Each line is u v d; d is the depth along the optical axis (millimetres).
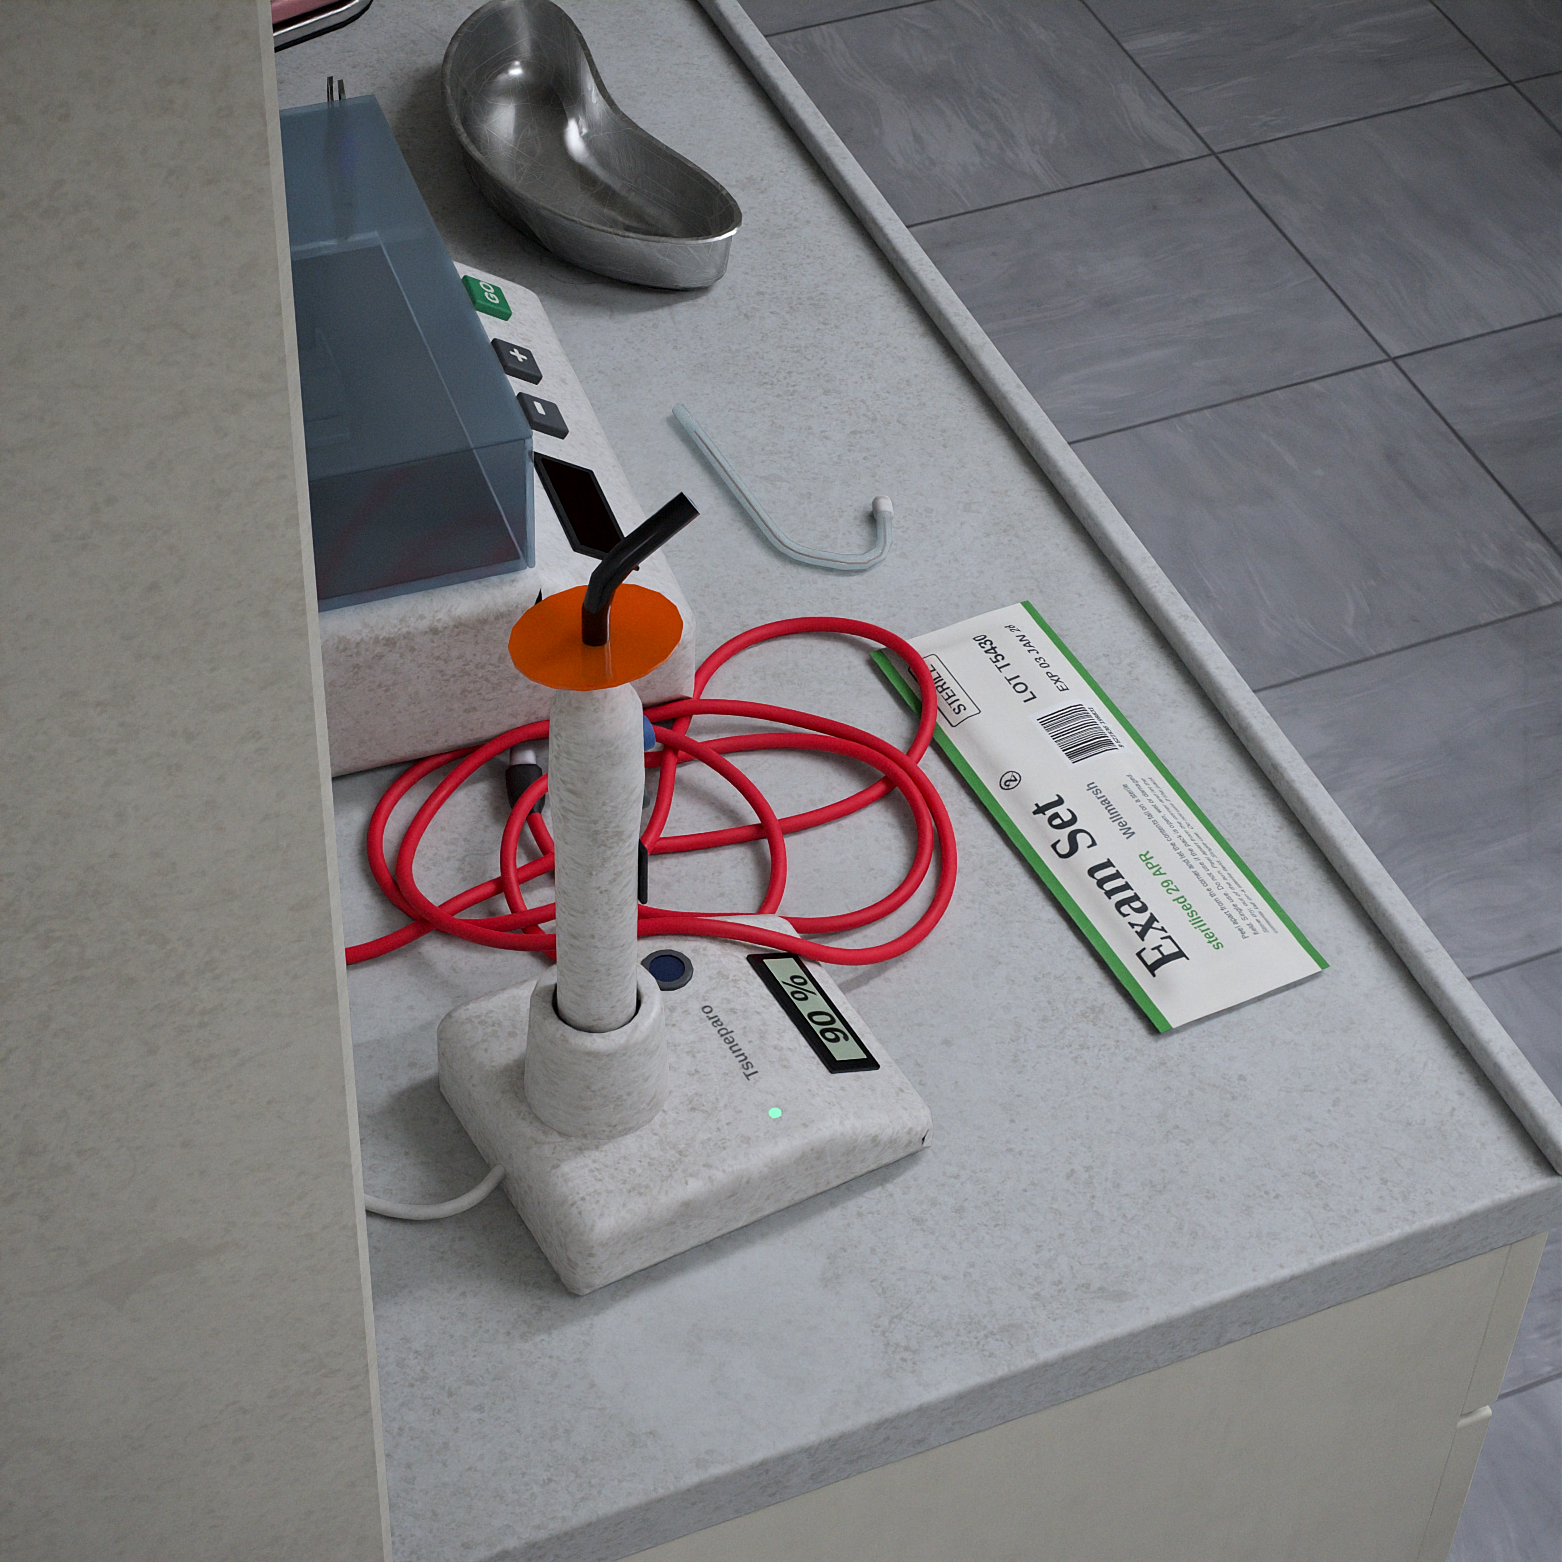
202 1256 759
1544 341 2926
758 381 1466
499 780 1300
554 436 1340
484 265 1514
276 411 610
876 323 1496
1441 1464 1306
